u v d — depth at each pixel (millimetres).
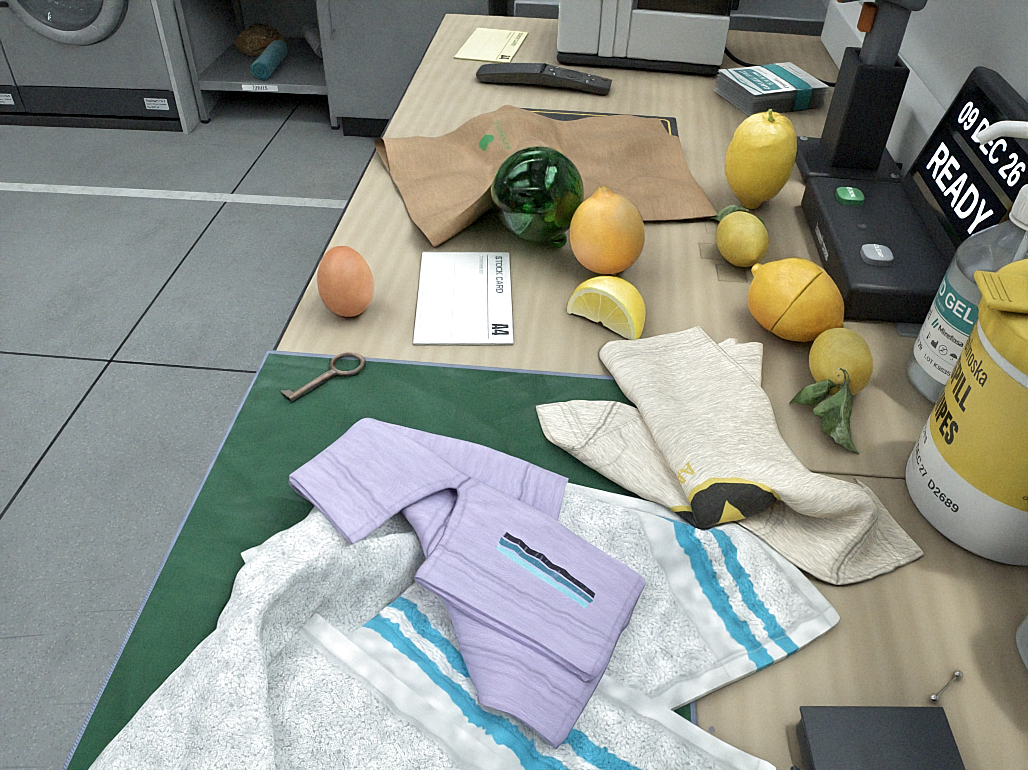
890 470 522
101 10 2536
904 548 472
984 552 463
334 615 410
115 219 2394
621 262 650
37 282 2141
